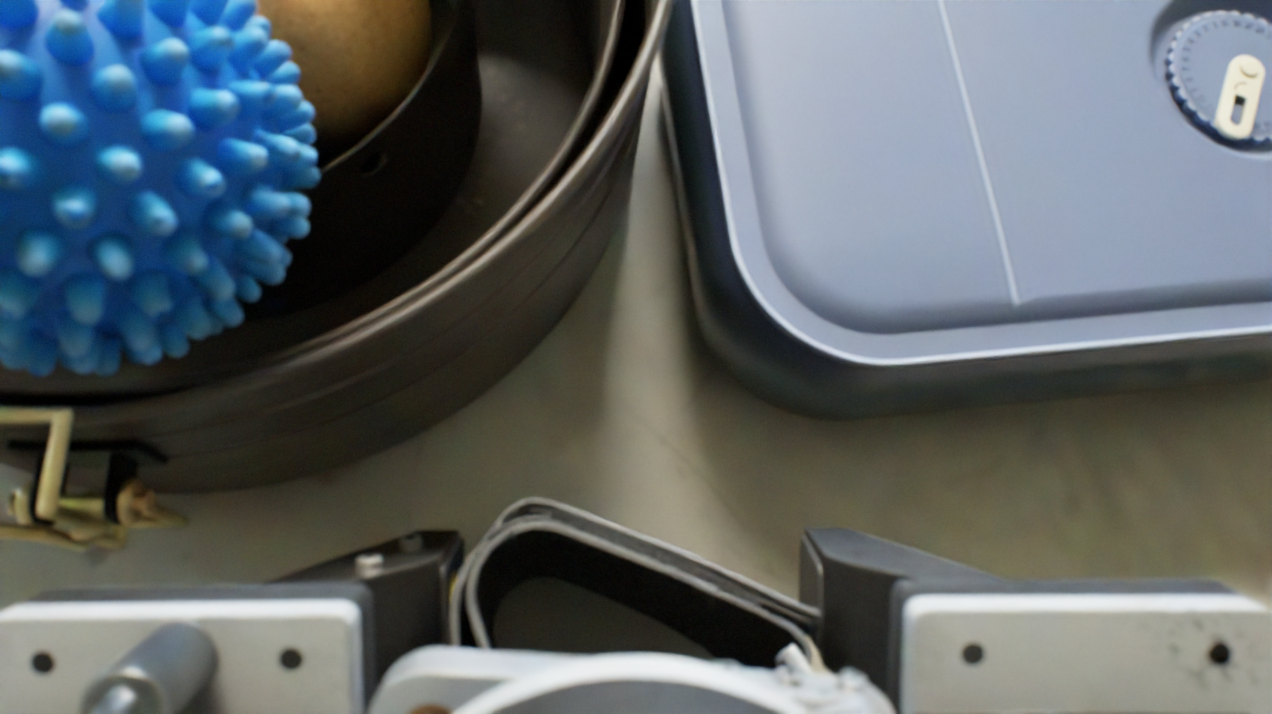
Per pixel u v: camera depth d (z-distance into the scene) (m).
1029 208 0.205
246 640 0.113
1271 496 0.238
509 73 0.257
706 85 0.210
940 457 0.234
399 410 0.196
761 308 0.195
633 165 0.235
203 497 0.216
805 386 0.203
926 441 0.235
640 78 0.173
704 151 0.211
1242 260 0.205
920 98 0.211
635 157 0.236
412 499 0.220
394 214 0.218
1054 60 0.217
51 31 0.116
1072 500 0.234
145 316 0.136
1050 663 0.114
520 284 0.183
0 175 0.113
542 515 0.172
